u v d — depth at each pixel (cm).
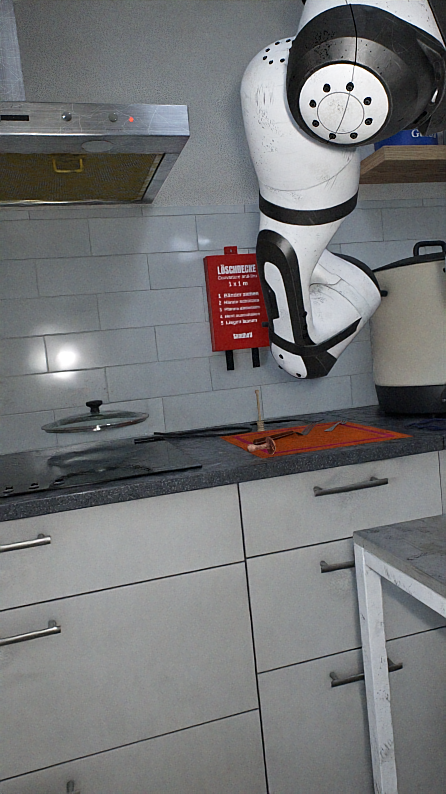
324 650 118.7
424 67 42.1
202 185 167.1
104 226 159.5
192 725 111.8
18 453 151.7
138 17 159.7
